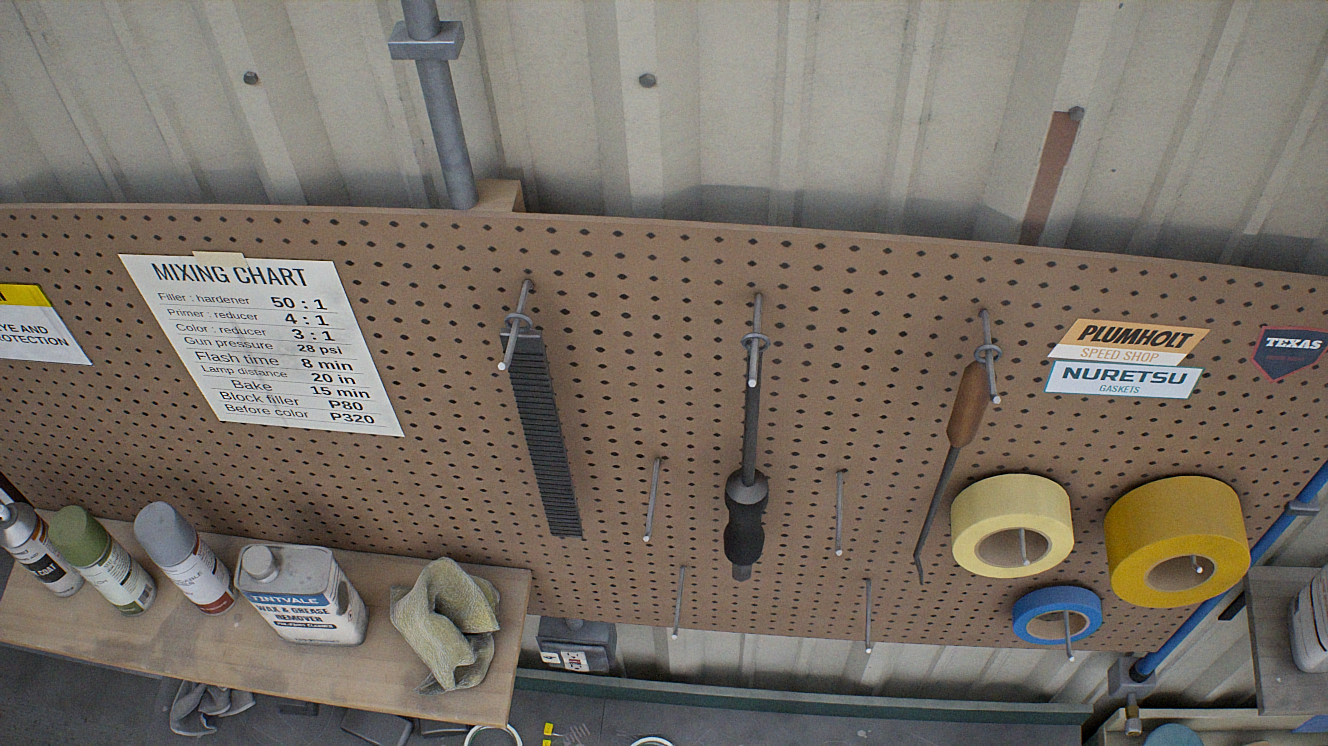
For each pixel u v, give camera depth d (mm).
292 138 858
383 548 1385
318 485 1258
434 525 1309
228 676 1302
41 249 930
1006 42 734
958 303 871
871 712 1744
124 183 944
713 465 1121
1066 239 891
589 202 920
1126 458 1034
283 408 1117
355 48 799
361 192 935
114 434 1218
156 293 969
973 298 864
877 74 774
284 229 878
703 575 1344
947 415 1005
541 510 1244
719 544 1269
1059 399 965
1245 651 1560
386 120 859
